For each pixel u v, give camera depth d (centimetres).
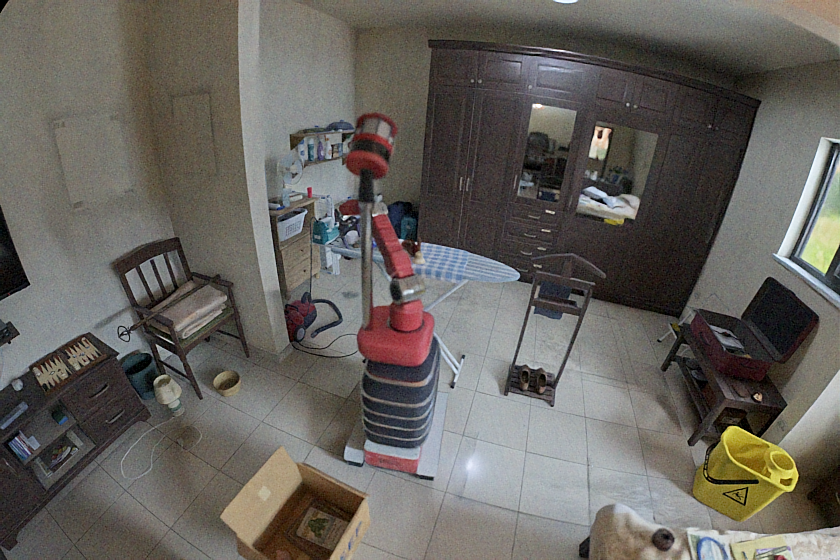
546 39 307.5
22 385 105.3
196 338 181.2
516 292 364.0
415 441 157.3
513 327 303.7
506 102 298.8
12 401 96.8
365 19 314.2
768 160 212.4
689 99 244.7
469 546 136.0
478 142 324.9
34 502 91.7
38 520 91.8
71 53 103.3
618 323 324.6
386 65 367.1
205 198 183.0
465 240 379.2
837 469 123.9
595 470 175.6
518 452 186.4
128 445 148.7
